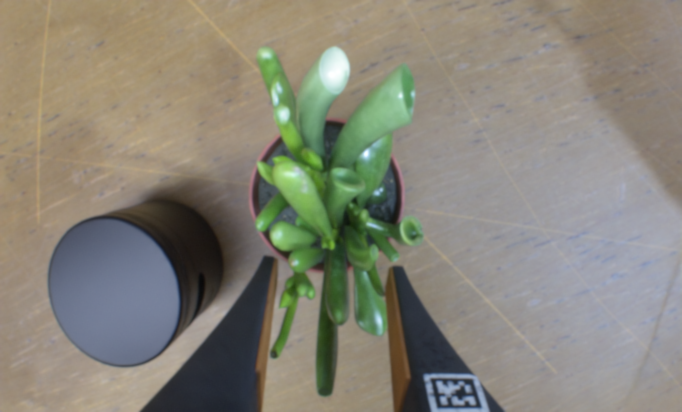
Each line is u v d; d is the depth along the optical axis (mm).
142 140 266
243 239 273
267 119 266
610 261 278
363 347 281
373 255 156
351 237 182
